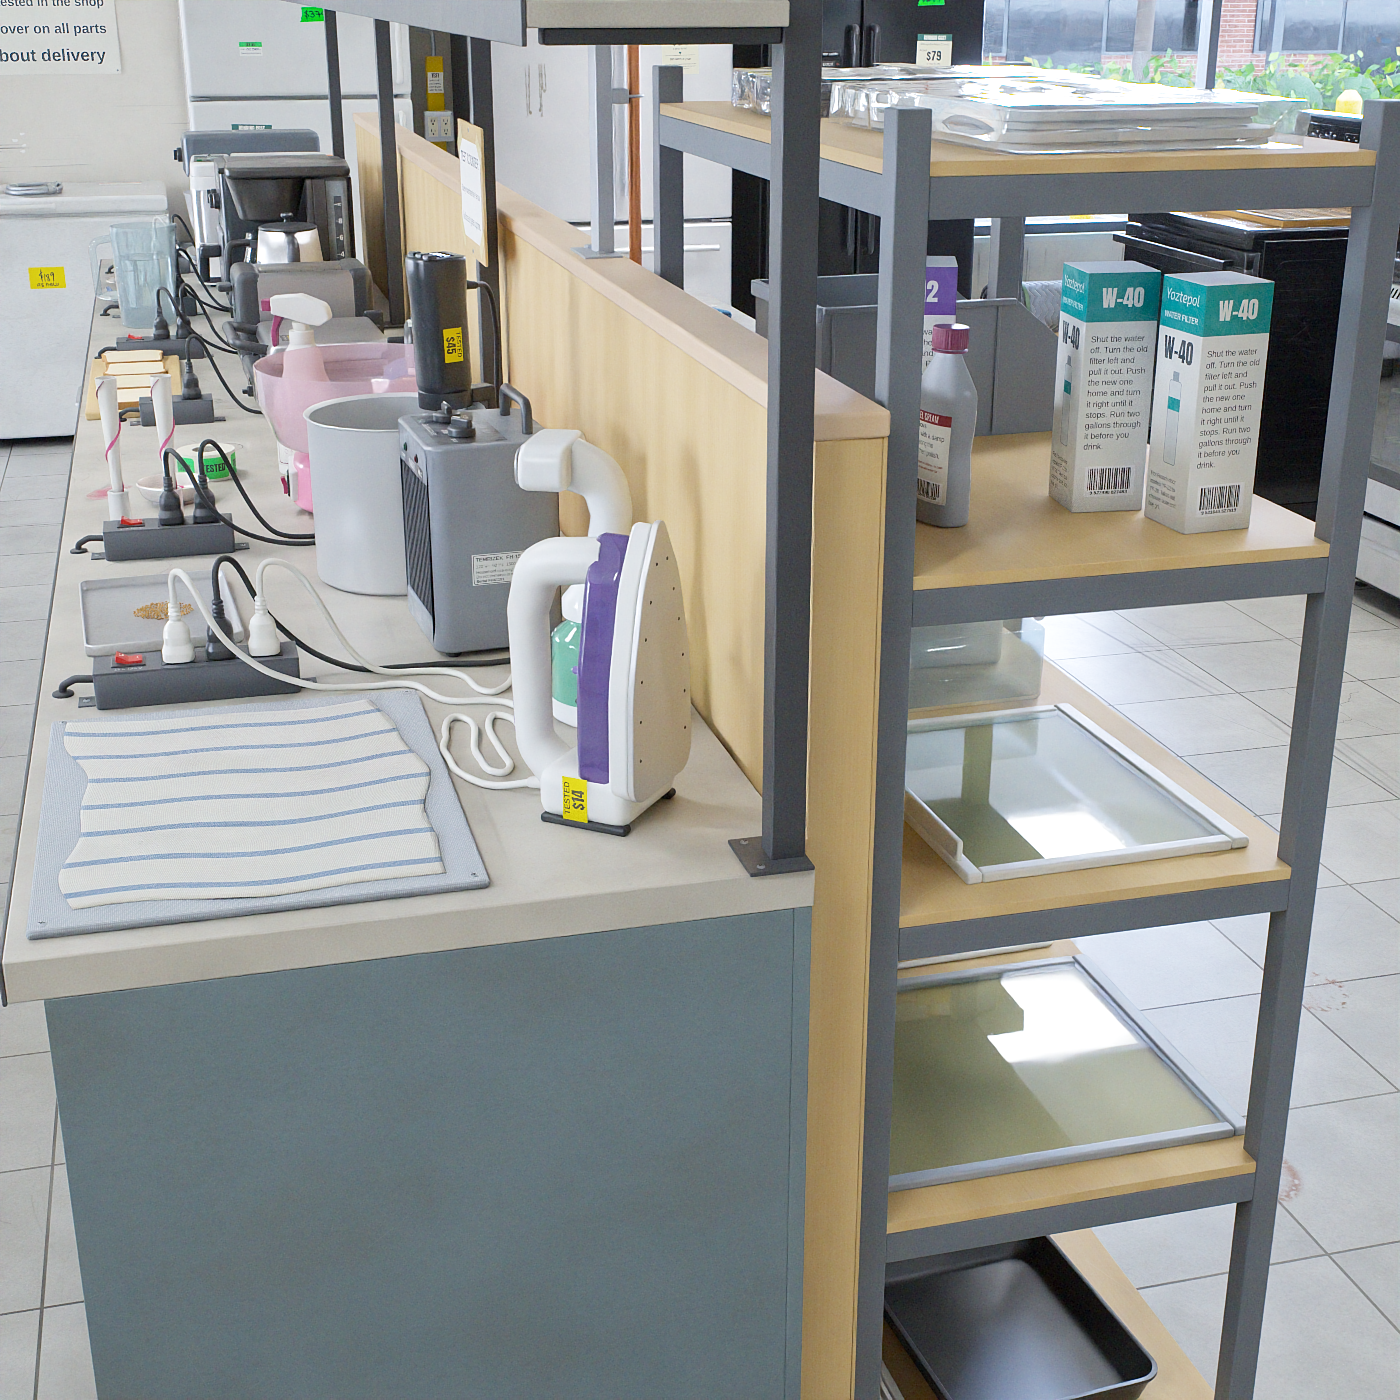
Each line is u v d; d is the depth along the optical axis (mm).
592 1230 1685
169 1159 1554
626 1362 1744
